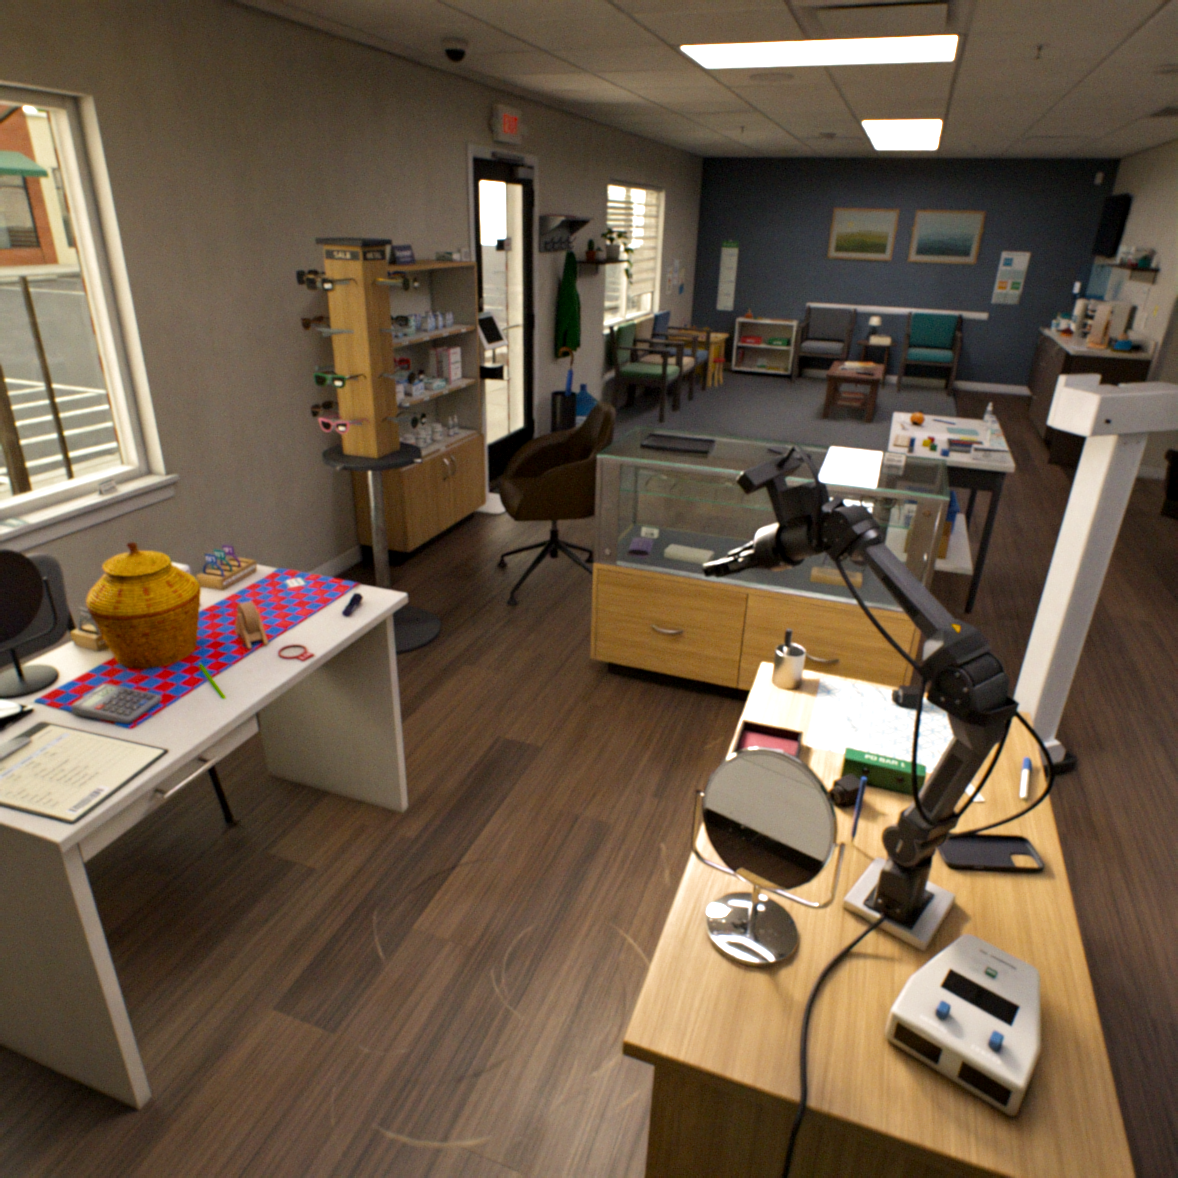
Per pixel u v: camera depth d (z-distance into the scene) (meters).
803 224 9.673
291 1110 1.731
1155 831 2.612
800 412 8.315
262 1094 1.761
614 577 3.158
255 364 3.509
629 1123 1.724
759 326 10.249
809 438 7.311
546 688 3.310
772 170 9.573
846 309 9.726
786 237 9.789
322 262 3.799
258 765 2.802
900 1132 0.975
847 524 1.179
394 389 3.321
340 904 2.249
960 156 8.753
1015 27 3.147
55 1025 1.709
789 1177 1.097
